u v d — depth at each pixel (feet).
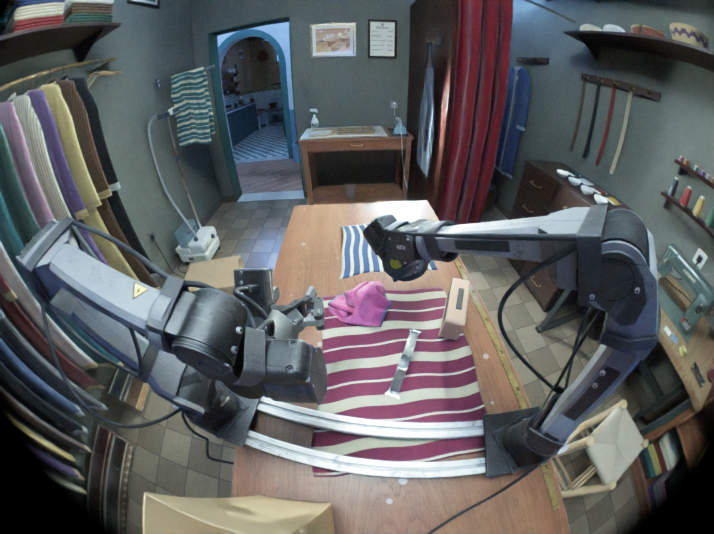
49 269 0.310
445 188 6.123
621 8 2.053
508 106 7.278
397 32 6.768
